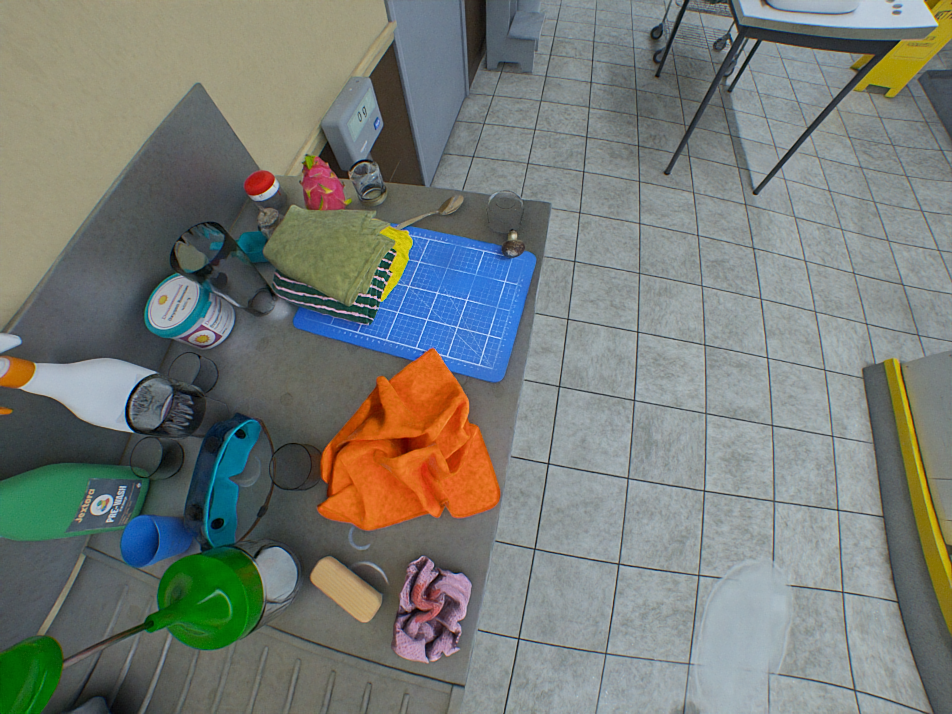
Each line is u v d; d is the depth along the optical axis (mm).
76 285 366
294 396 485
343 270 464
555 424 1330
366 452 415
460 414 446
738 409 1322
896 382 1188
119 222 402
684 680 1001
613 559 1156
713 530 1170
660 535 1176
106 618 385
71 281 360
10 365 277
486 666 1049
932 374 1084
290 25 609
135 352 462
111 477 383
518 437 1318
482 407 472
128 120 388
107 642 192
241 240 551
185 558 280
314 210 535
